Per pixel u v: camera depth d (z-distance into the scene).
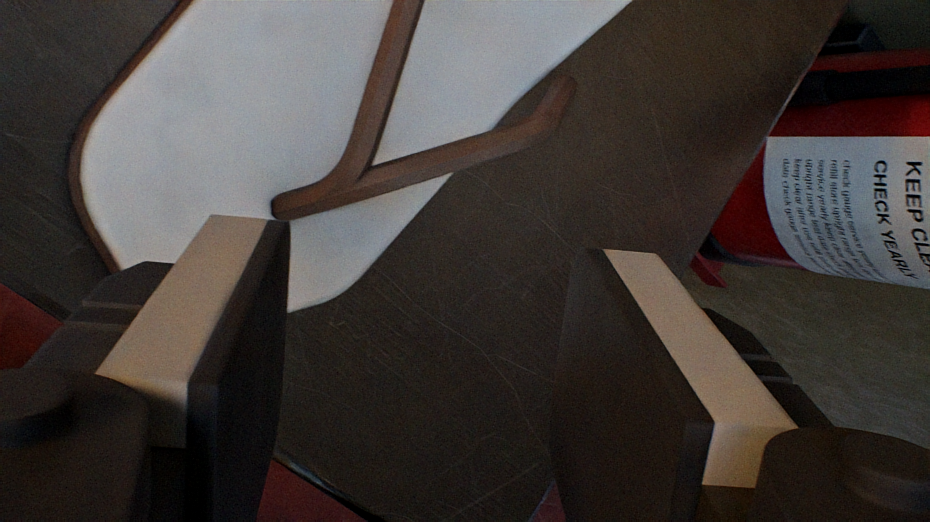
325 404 0.321
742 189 0.625
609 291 0.076
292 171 0.289
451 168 0.281
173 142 0.270
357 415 0.328
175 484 0.052
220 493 0.057
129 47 0.276
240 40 0.276
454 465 0.351
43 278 0.271
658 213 0.389
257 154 0.283
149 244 0.270
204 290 0.066
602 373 0.076
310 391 0.318
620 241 0.380
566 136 0.360
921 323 0.996
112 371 0.053
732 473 0.056
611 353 0.073
